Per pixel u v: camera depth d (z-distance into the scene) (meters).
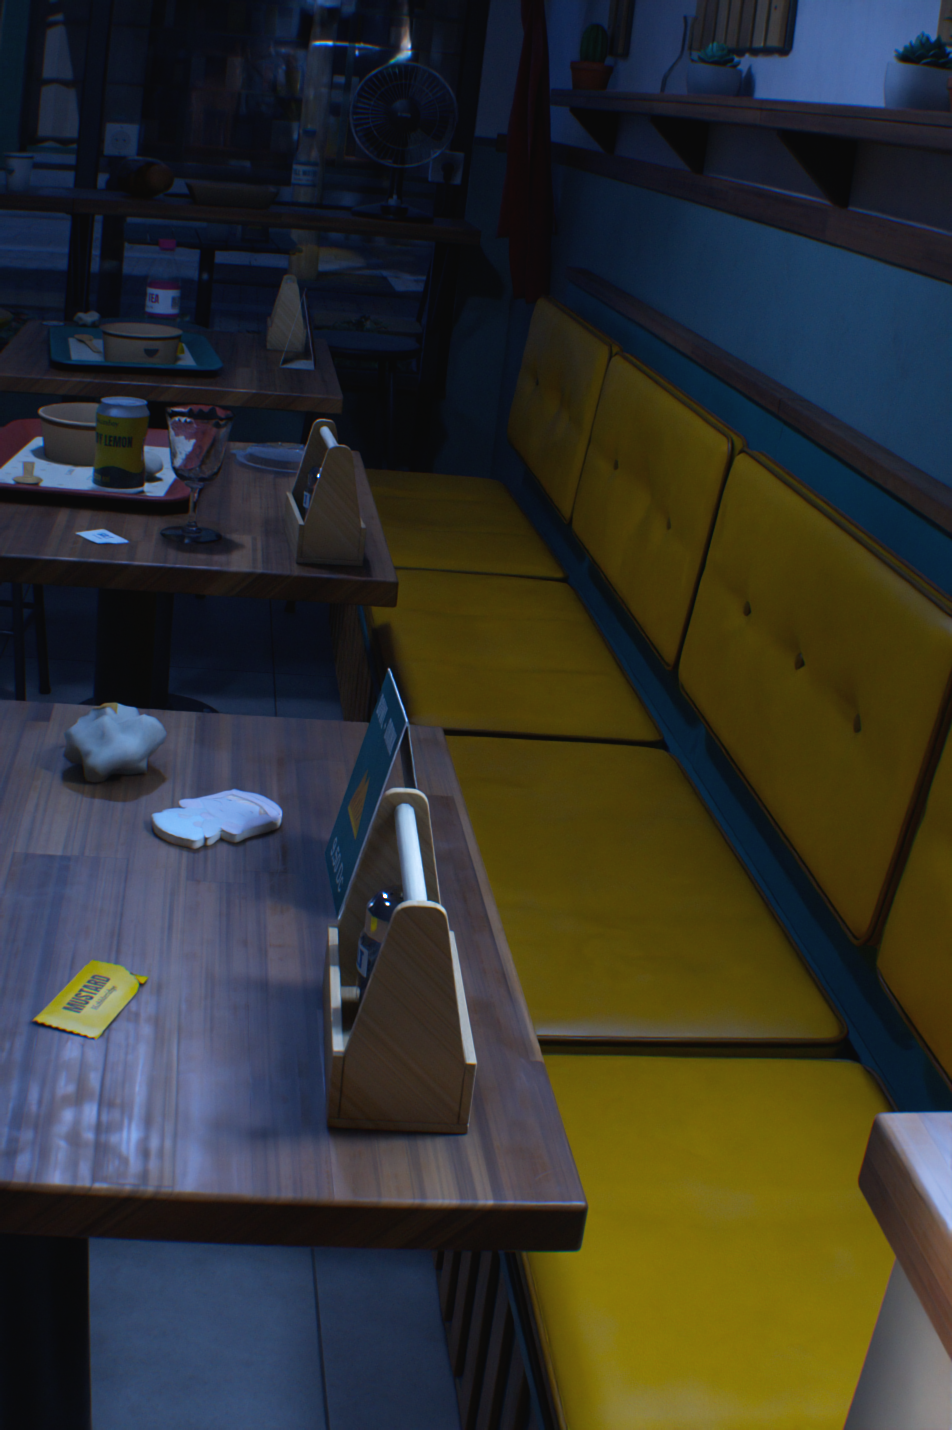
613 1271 1.255
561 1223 0.861
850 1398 1.138
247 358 3.236
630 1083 1.508
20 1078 0.904
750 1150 1.429
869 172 2.059
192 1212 0.831
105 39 4.322
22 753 1.326
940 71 1.690
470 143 4.547
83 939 1.060
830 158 2.103
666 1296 1.239
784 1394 1.138
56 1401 1.238
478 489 3.665
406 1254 1.953
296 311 3.348
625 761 2.255
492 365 4.747
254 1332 1.788
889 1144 0.617
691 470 2.362
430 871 1.014
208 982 1.031
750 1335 1.212
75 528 1.963
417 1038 0.887
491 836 1.997
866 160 2.070
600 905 1.862
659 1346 1.174
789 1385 1.149
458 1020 0.885
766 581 2.000
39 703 1.431
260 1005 1.013
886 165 2.003
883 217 2.009
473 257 4.636
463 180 4.579
